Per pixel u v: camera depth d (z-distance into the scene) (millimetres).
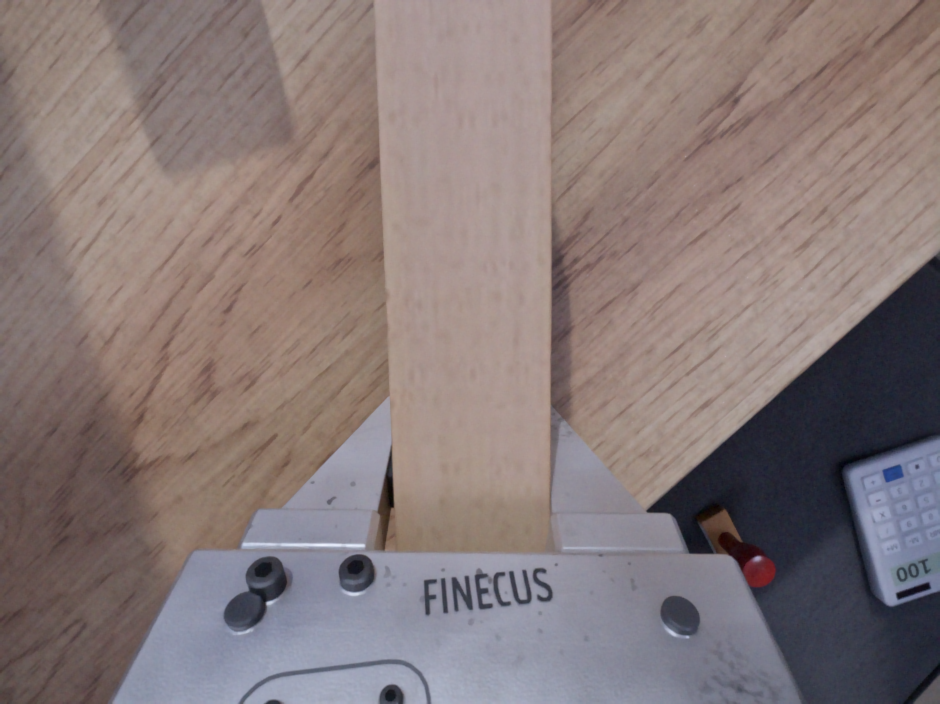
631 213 183
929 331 473
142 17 169
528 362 114
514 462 117
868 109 181
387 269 110
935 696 1061
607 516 112
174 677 75
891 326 468
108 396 186
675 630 81
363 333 186
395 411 115
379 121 106
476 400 115
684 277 187
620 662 78
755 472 484
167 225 179
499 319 113
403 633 81
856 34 178
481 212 109
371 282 184
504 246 110
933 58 180
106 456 189
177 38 170
